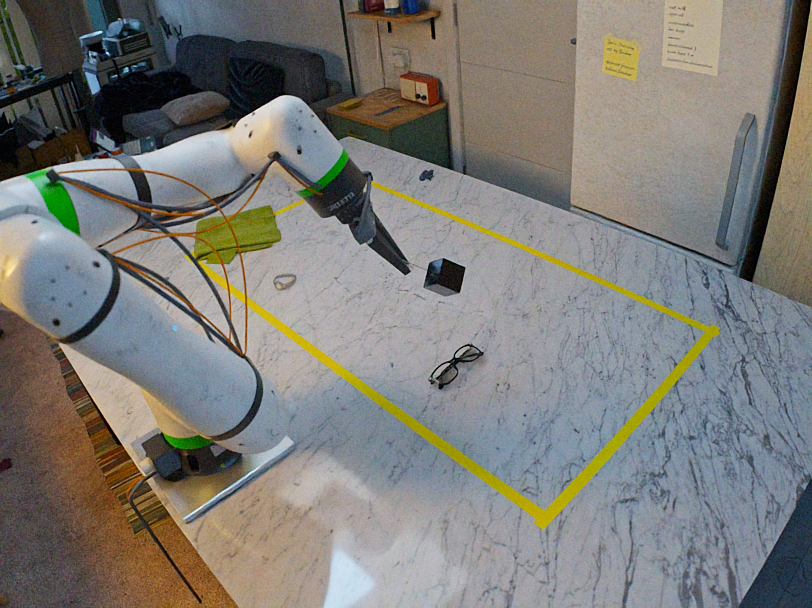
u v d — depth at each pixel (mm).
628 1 1383
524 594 845
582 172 1762
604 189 1730
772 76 1207
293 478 1061
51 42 3717
